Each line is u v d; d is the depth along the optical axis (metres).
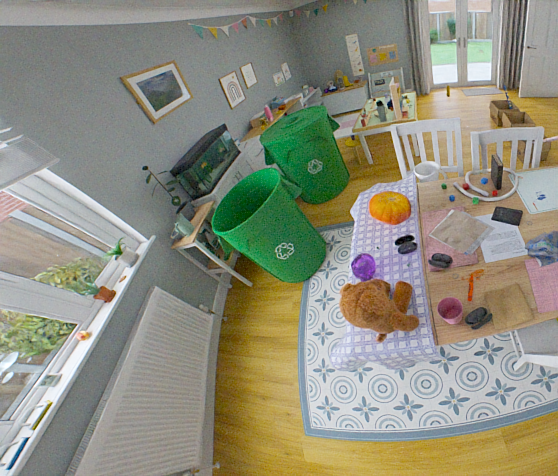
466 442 0.874
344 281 1.501
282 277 1.327
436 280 0.792
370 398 0.994
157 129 0.538
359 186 2.193
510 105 3.114
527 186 1.136
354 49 2.989
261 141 1.335
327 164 1.825
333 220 1.881
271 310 1.251
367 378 1.077
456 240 0.900
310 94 2.807
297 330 1.199
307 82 3.102
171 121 0.653
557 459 0.789
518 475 0.726
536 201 1.068
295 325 1.220
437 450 0.825
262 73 1.805
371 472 0.650
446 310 0.709
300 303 1.338
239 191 1.121
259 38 1.501
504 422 0.966
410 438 0.858
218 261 1.013
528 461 0.791
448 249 0.876
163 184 0.657
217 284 1.153
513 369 1.186
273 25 1.676
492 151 2.648
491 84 4.458
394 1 2.528
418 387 1.082
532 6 2.614
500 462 0.790
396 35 3.043
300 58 2.692
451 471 0.734
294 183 1.355
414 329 0.645
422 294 0.752
